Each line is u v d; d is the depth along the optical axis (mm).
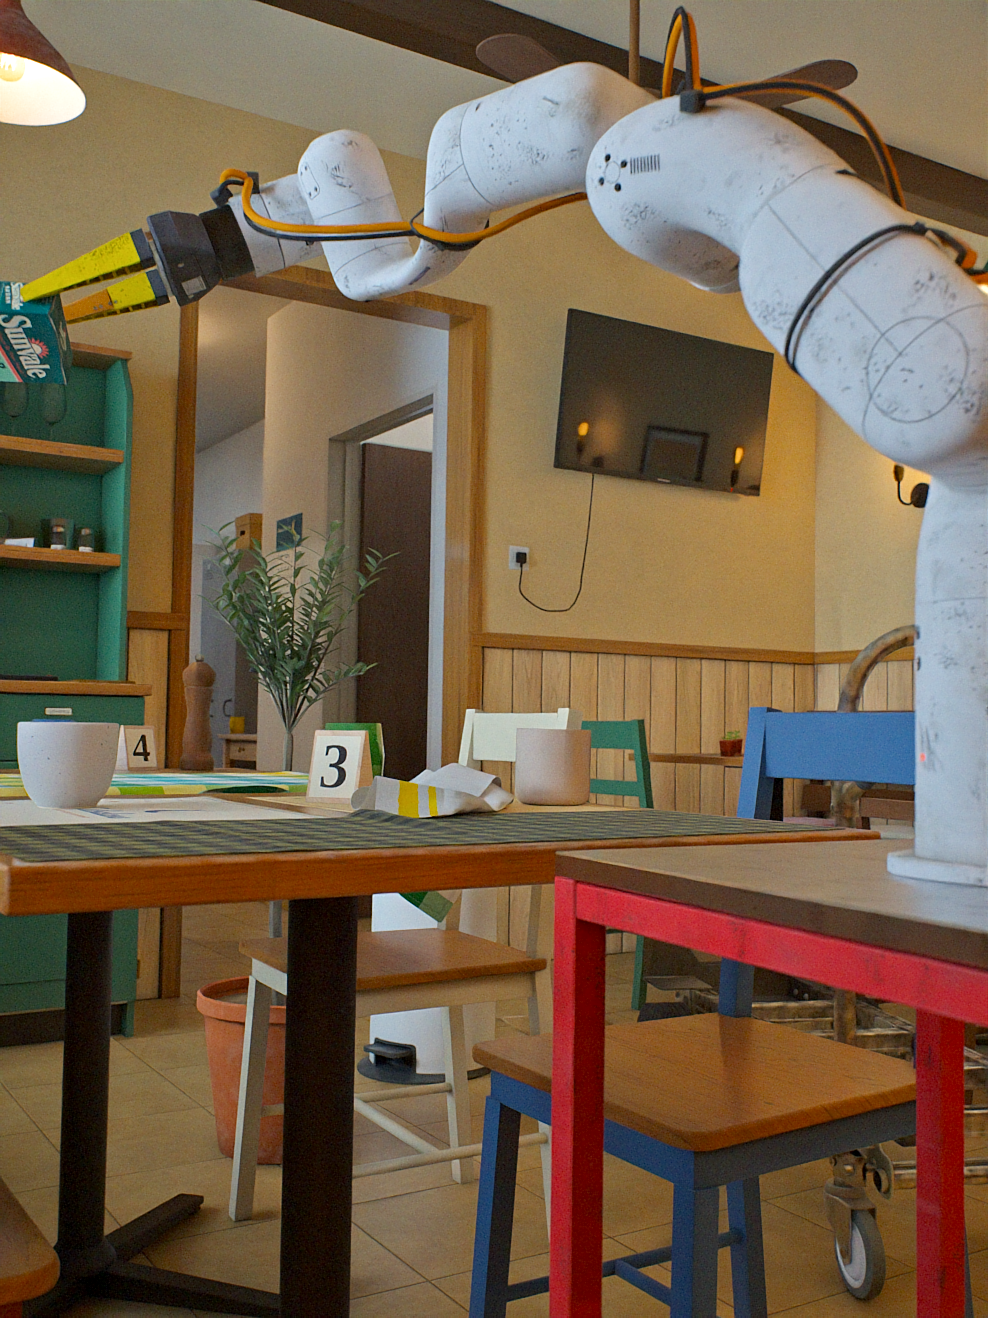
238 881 790
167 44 3710
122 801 1321
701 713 5011
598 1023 830
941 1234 960
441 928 2339
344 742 1356
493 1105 1482
